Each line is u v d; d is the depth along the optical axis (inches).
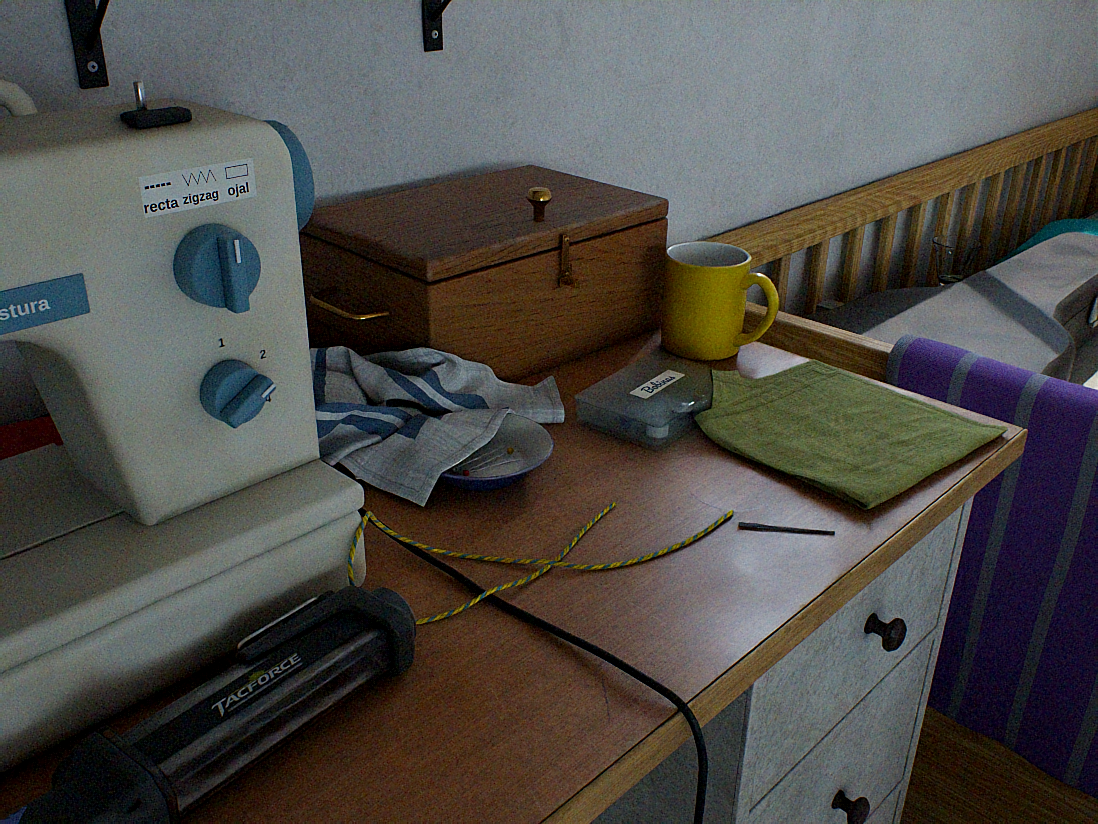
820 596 25.50
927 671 37.85
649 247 39.48
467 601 25.14
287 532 22.61
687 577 26.15
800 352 46.68
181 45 33.48
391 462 29.87
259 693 20.01
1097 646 40.35
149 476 21.49
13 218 17.93
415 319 33.50
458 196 39.29
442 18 40.66
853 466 31.10
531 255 35.33
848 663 31.35
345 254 35.45
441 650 23.48
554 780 20.03
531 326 36.30
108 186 18.95
